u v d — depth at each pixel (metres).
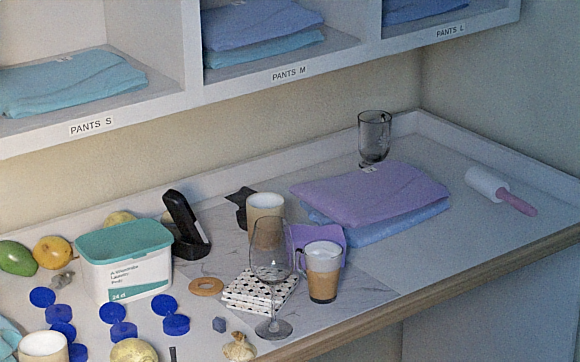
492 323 2.839
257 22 2.199
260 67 2.125
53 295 2.141
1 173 2.234
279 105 2.600
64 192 2.338
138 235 2.173
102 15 2.232
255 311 2.107
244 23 2.188
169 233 2.176
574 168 2.502
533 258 2.344
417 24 2.349
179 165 2.491
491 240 2.360
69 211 2.363
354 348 3.076
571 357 2.652
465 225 2.421
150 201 2.454
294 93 2.614
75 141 2.309
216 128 2.515
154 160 2.445
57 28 2.184
